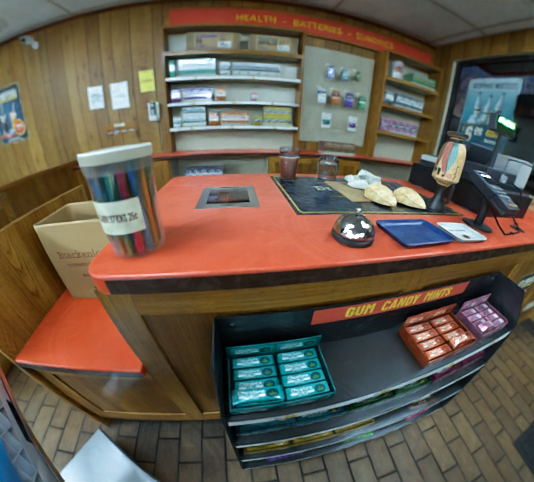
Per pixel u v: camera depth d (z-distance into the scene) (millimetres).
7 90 1127
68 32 1065
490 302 520
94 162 211
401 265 345
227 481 580
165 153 1778
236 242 359
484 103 1314
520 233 480
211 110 1748
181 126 1777
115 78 1415
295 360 402
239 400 318
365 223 346
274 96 1762
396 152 2226
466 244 388
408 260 342
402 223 450
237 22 1336
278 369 396
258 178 770
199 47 1328
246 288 313
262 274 302
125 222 268
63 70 1235
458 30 1121
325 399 353
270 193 608
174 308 340
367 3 1152
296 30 1339
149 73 1464
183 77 1431
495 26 850
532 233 493
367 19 1398
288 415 331
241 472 613
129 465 485
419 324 469
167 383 493
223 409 319
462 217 548
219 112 1770
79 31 1093
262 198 566
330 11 1352
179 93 1512
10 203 890
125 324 346
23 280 433
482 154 638
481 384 831
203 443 698
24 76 1129
